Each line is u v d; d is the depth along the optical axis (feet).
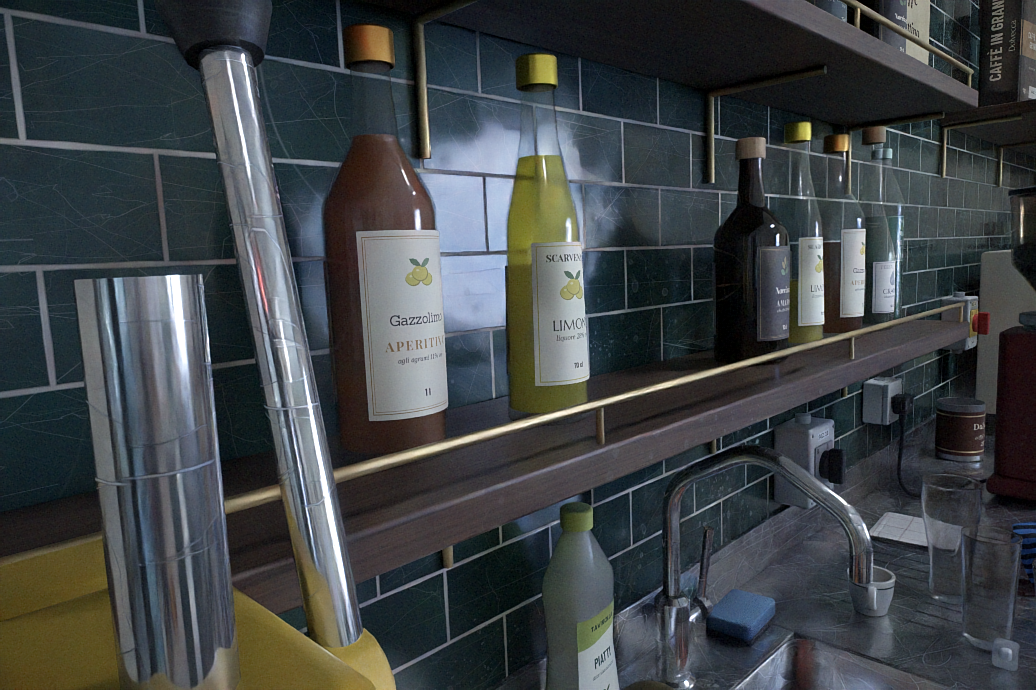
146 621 0.429
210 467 0.448
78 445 1.508
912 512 4.529
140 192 1.564
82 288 0.408
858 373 2.837
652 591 3.060
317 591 0.636
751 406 2.210
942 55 3.436
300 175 1.828
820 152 4.059
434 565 2.220
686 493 3.251
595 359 2.725
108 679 0.488
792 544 4.042
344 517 1.300
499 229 2.331
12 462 1.428
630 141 2.799
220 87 0.655
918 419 5.665
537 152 2.435
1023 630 3.116
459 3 1.886
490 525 1.443
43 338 1.452
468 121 2.211
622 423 1.931
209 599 0.447
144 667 0.433
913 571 3.717
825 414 4.334
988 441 6.044
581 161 2.599
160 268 1.603
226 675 0.461
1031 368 4.489
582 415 2.048
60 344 1.474
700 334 3.255
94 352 0.410
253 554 1.148
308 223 1.851
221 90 0.655
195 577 0.439
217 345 1.703
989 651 2.968
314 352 1.885
